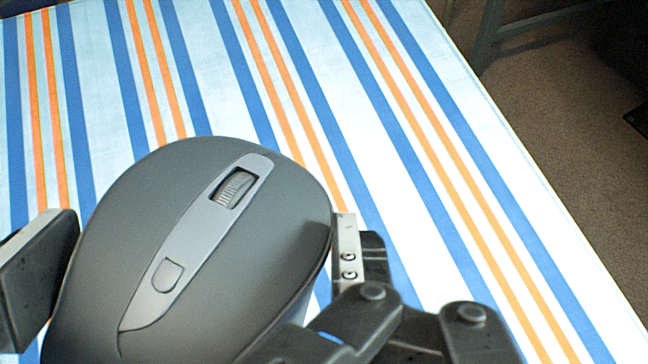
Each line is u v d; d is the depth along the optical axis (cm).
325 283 50.0
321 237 14.5
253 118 60.4
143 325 12.5
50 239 13.3
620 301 48.0
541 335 46.7
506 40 185.0
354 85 62.4
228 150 16.0
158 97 62.5
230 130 59.6
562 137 163.0
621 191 152.5
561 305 48.0
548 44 183.3
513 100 171.1
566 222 52.3
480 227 52.4
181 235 13.6
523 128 165.2
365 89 62.0
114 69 65.2
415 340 9.9
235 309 12.8
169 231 13.7
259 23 68.4
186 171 15.0
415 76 62.8
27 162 58.4
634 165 156.9
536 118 167.1
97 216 14.0
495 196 54.1
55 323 13.1
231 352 12.5
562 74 176.1
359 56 64.8
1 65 66.3
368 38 66.3
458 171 55.8
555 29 187.0
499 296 48.7
